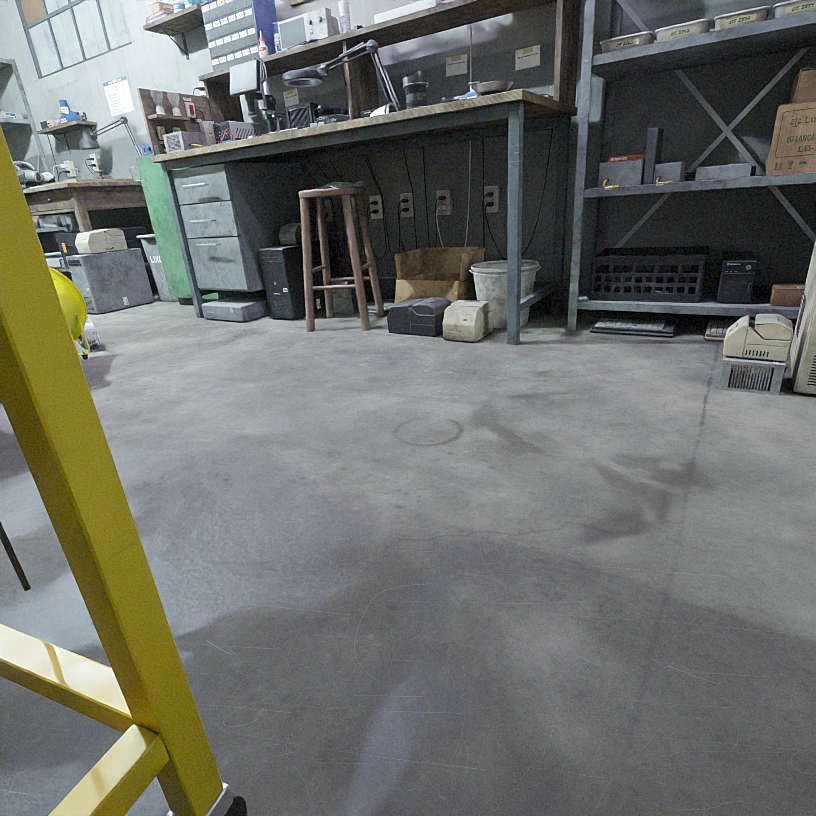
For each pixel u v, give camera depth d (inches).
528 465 44.20
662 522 35.57
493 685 24.84
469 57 91.33
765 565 30.99
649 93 79.59
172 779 16.16
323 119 99.60
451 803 20.18
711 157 78.46
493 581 31.43
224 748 22.92
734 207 79.23
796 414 49.46
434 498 40.49
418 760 21.81
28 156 177.64
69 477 11.77
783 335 52.25
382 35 89.53
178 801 16.69
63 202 134.02
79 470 11.97
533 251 97.99
